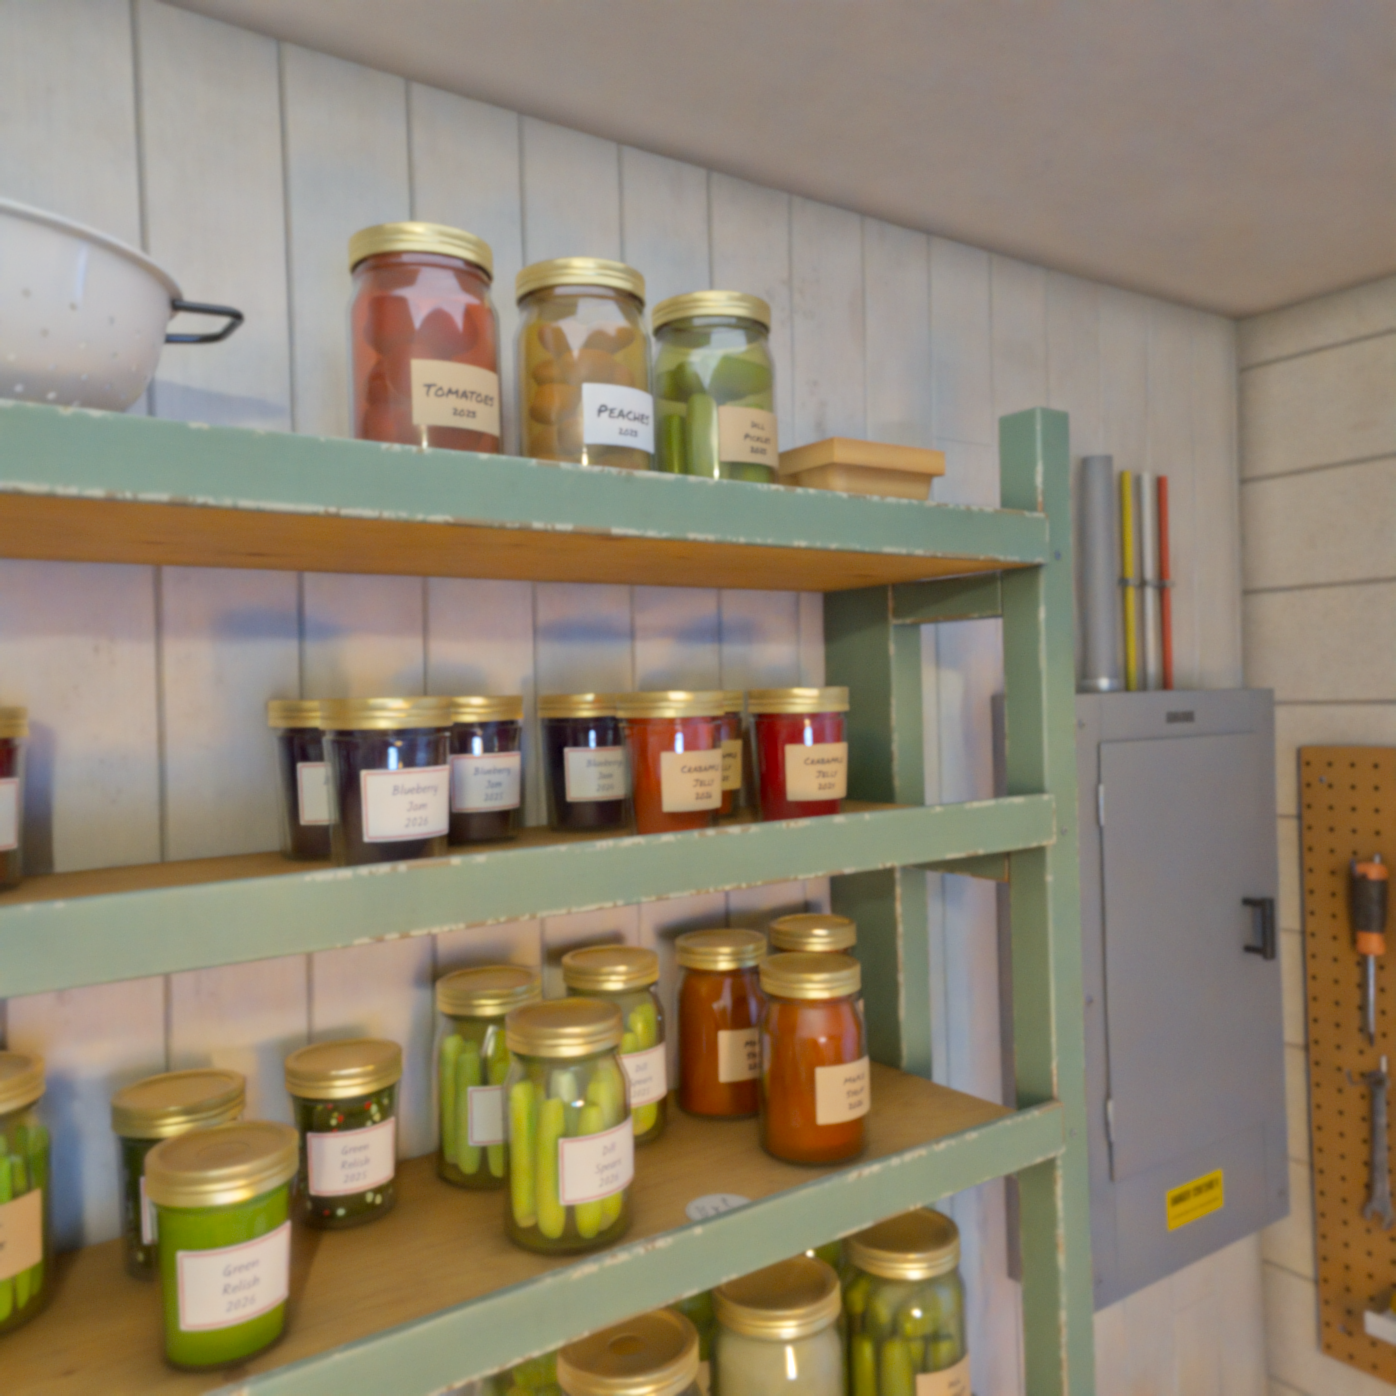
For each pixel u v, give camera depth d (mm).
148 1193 601
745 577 936
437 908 606
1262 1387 1514
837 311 1118
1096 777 1182
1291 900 1472
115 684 757
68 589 742
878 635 1042
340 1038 837
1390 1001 1362
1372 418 1384
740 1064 916
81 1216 744
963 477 1216
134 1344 628
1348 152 1042
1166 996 1237
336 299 841
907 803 1038
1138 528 1389
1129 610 1353
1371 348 1384
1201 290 1387
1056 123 967
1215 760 1294
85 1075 745
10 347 539
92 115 755
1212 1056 1283
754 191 1061
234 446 551
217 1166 595
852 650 1070
